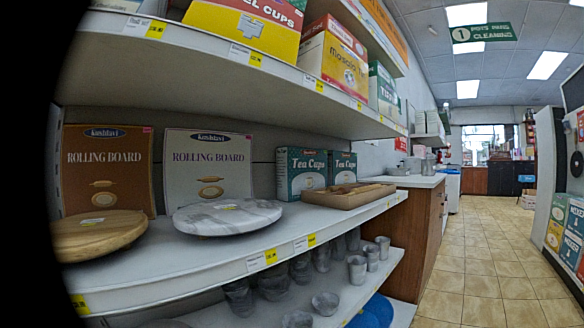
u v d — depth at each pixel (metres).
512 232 1.797
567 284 0.548
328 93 0.341
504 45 1.858
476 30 1.331
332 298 0.465
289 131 0.644
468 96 4.282
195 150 0.321
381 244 0.733
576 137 0.803
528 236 1.557
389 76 0.695
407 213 0.884
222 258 0.172
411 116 2.192
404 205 0.893
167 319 0.176
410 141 2.121
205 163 0.346
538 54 1.681
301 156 0.591
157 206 0.257
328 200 0.499
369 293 0.522
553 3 0.646
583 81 0.578
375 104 0.598
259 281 0.444
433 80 3.682
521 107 4.028
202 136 0.335
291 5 0.250
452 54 2.519
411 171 1.629
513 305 0.664
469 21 1.617
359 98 0.483
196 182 0.324
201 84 0.208
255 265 0.206
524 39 1.523
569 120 0.890
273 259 0.234
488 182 4.524
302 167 0.595
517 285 0.833
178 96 0.221
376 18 1.357
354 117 0.511
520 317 0.544
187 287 0.118
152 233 0.169
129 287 0.055
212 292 0.349
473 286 0.995
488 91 3.713
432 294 1.008
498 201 3.732
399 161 1.817
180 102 0.249
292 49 0.274
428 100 3.739
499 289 0.869
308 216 0.404
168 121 0.279
